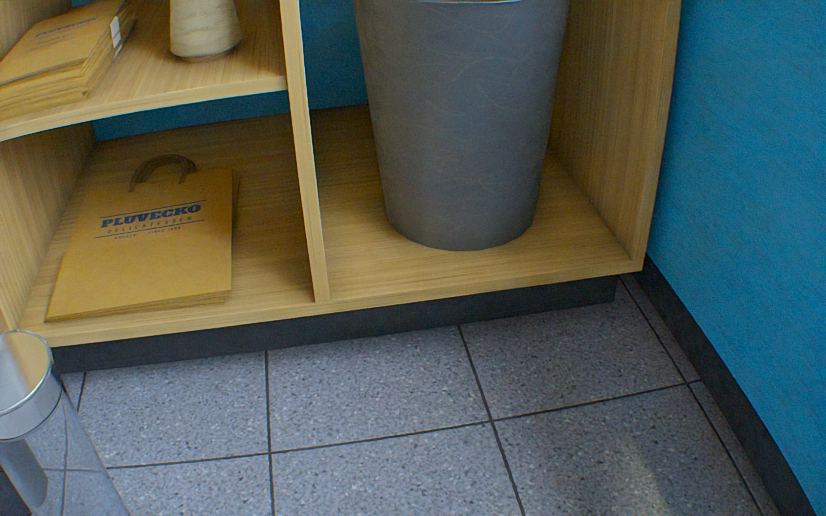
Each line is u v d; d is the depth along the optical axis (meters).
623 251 0.914
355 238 0.950
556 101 1.090
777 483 0.700
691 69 0.746
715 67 0.694
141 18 0.927
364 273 0.886
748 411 0.763
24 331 0.538
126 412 0.851
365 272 0.887
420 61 0.754
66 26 0.778
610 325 0.974
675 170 0.826
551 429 0.825
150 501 0.739
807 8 0.509
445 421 0.841
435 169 0.844
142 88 0.679
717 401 0.838
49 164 0.978
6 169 0.802
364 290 0.858
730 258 0.727
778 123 0.600
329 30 1.224
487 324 0.983
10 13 0.778
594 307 1.007
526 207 0.922
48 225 0.959
